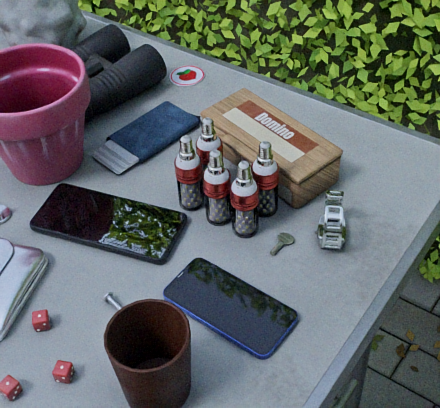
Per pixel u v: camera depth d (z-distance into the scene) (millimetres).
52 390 647
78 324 698
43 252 749
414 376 1430
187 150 747
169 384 586
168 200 817
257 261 746
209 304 698
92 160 872
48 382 653
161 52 1037
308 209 798
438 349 1472
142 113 935
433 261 1557
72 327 696
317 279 726
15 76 846
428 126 1403
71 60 820
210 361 662
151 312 619
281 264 742
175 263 749
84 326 696
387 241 759
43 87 861
